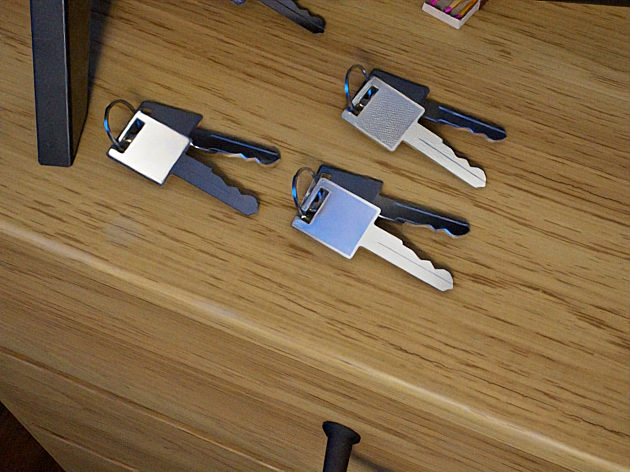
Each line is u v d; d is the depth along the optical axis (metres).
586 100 0.406
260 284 0.355
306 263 0.360
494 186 0.381
